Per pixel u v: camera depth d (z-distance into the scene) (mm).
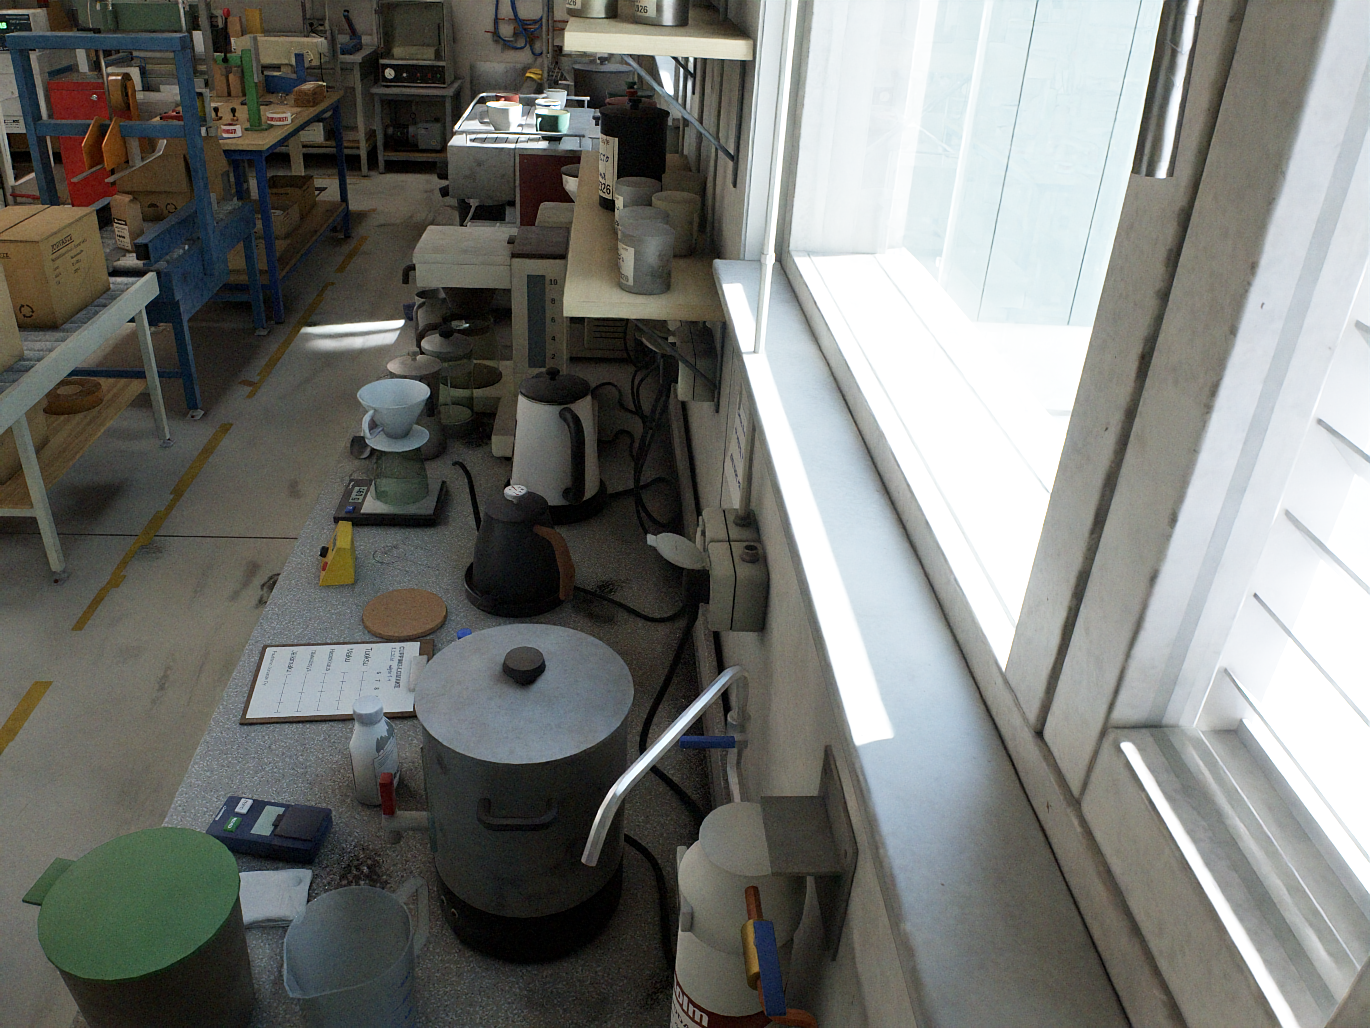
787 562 946
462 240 2061
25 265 3152
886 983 597
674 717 1387
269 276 4952
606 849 1026
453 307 2105
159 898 880
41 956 2023
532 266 2000
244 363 4638
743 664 1217
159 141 4187
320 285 5598
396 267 5928
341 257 6043
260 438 4018
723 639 1415
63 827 2313
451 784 946
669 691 1432
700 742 767
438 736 926
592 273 1446
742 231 1295
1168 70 340
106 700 2688
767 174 1257
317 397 4367
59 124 3828
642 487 1906
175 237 3999
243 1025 956
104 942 839
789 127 1231
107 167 3766
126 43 3693
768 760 1027
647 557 1722
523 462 1772
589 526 1797
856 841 675
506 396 2135
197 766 1256
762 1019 771
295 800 1220
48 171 3944
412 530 1754
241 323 5059
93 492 3598
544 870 981
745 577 1042
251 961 1029
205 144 4417
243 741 1299
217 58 4727
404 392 1759
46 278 3177
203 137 4550
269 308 5257
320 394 4394
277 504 3598
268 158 8198
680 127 2129
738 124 1320
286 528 3467
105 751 2529
